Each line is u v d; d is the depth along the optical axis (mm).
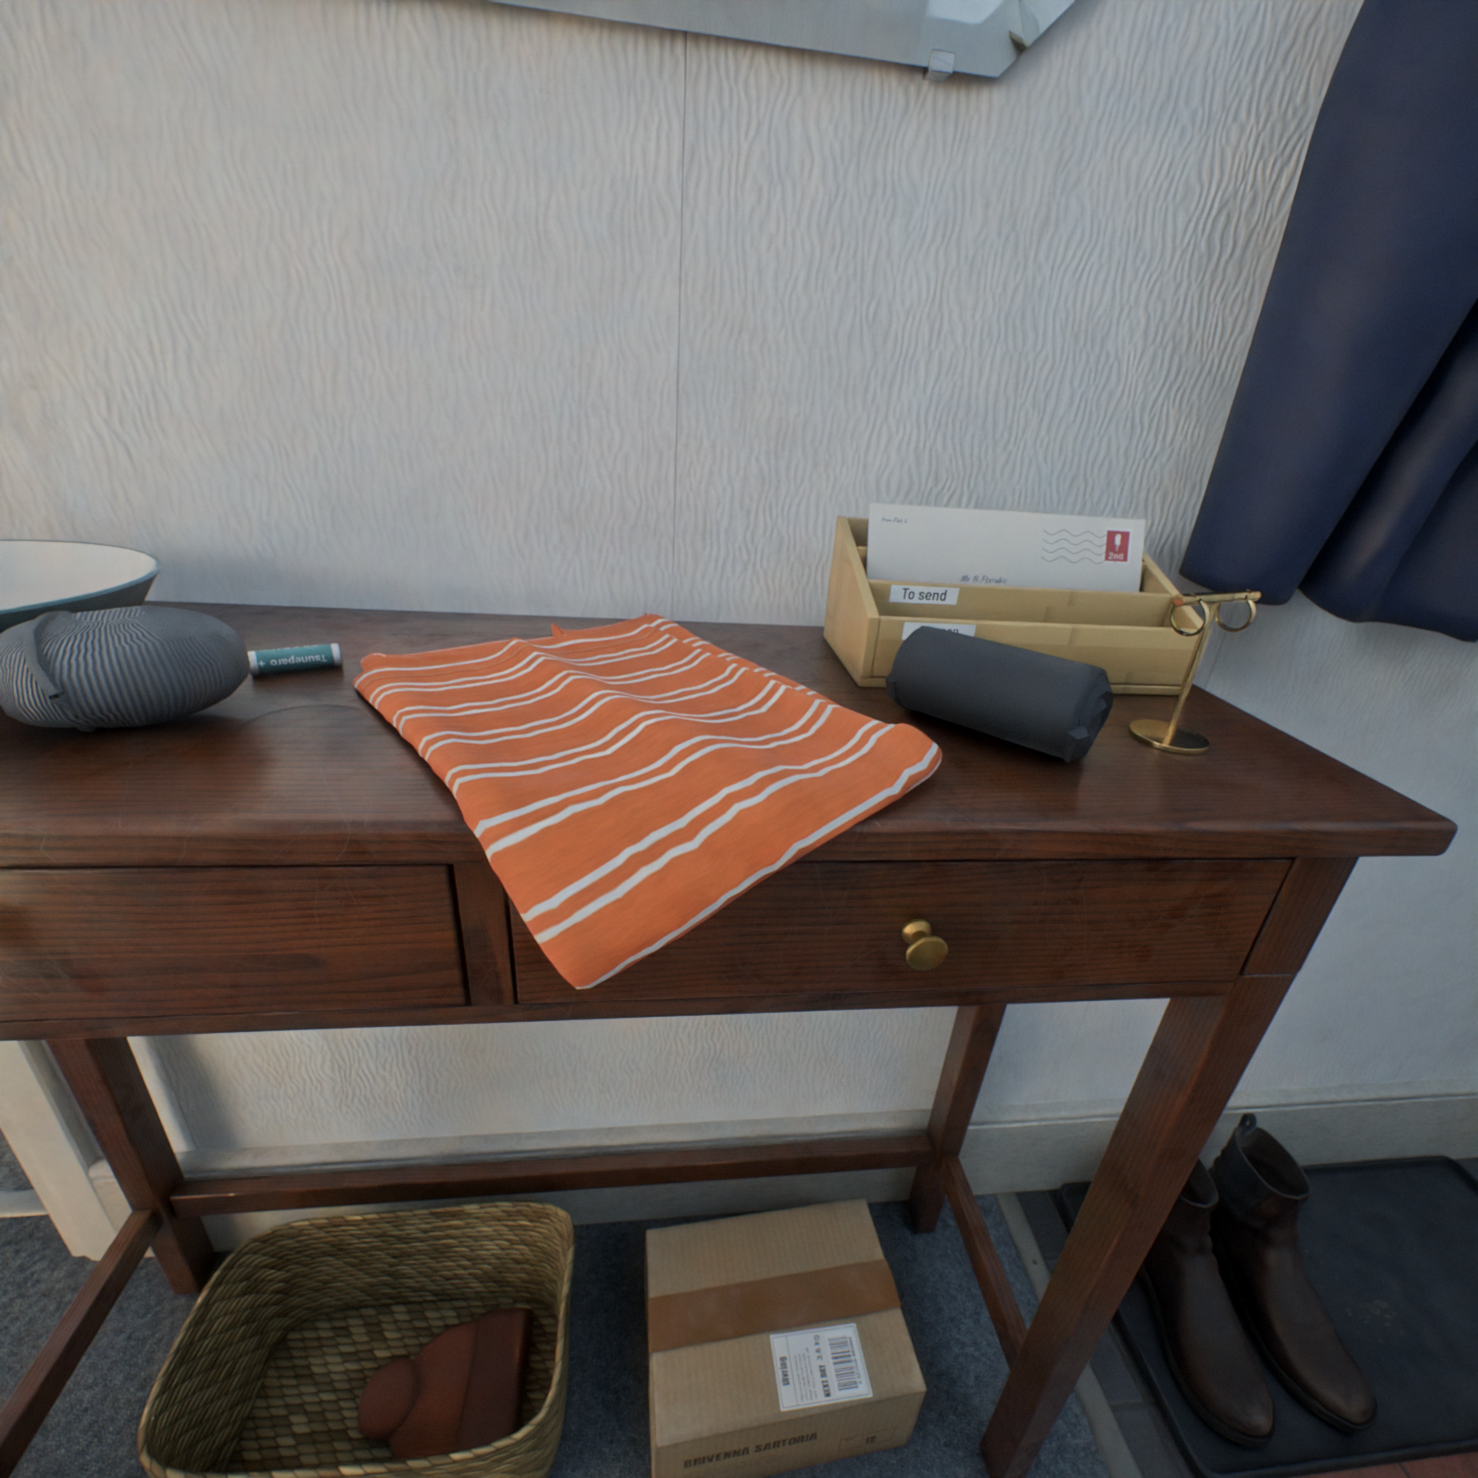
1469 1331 883
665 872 292
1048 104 485
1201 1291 834
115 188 449
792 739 377
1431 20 407
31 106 428
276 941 335
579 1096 848
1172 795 370
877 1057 879
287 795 309
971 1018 784
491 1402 726
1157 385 573
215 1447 684
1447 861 846
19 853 280
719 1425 662
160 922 324
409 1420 715
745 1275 779
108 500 523
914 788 357
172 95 433
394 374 509
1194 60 484
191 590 556
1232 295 551
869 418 559
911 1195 959
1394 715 743
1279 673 705
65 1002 336
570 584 587
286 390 506
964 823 330
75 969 329
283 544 549
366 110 447
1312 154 468
